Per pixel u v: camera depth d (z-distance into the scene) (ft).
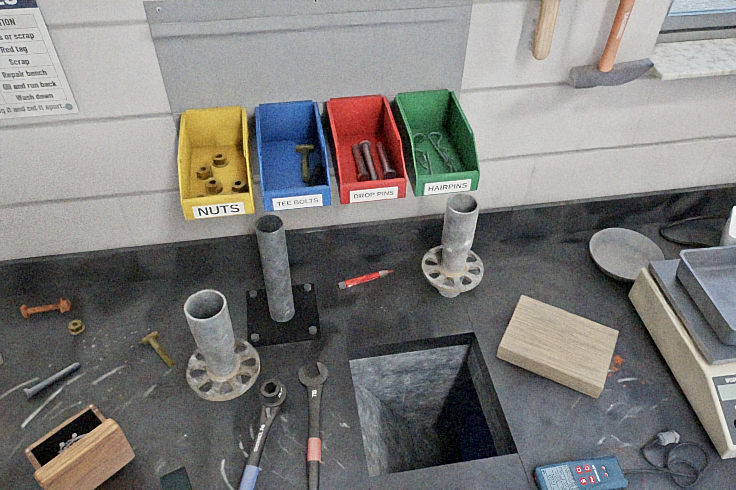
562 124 3.751
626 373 3.568
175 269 4.013
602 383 3.372
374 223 4.044
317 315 3.817
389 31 3.109
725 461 3.185
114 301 3.912
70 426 3.241
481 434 4.841
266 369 3.557
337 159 3.006
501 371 3.567
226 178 3.187
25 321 3.787
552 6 2.985
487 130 3.684
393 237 4.150
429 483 3.080
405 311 3.883
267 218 3.328
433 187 3.084
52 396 3.411
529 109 3.625
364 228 4.040
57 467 2.666
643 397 3.454
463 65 3.325
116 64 2.994
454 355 3.929
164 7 2.831
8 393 3.421
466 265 3.868
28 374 3.512
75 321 3.736
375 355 3.772
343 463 3.151
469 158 3.205
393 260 4.207
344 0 2.953
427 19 3.066
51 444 3.190
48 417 3.318
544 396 3.450
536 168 3.979
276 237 3.252
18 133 3.170
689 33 3.684
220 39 2.980
